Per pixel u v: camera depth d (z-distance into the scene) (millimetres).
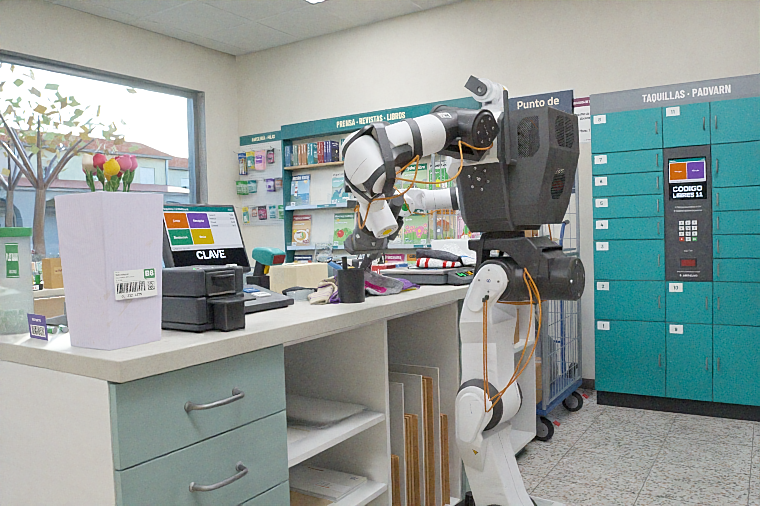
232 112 5761
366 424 1787
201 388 1240
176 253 1685
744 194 3285
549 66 4225
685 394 3490
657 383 3570
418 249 2489
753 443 3010
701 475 2658
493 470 1686
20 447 1267
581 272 1587
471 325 1681
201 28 4971
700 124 3385
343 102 5161
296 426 1769
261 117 5658
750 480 2575
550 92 4224
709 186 3377
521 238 1590
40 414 1214
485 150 1485
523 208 1549
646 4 3868
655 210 3535
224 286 1398
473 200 1621
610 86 4015
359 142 1340
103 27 4622
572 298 1547
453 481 2321
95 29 4566
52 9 4277
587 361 4181
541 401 3273
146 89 5093
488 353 1680
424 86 4749
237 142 5815
